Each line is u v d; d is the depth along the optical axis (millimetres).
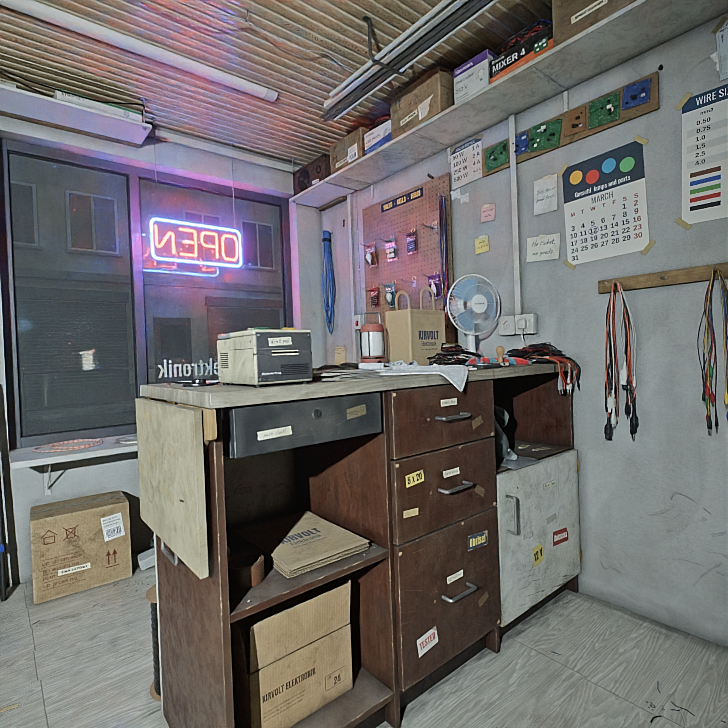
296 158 3015
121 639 1668
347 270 3011
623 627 1628
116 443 2232
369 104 2398
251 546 1246
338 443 1376
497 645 1514
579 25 1536
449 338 2333
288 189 3066
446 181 2310
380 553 1197
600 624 1650
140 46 1862
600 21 1476
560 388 1707
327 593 1176
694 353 1538
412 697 1319
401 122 2205
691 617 1573
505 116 2026
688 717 1227
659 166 1597
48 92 2187
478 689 1357
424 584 1270
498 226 2109
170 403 1080
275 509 1536
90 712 1324
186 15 1728
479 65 1924
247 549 1253
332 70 2098
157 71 2055
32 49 1882
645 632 1595
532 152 1954
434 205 2378
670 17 1448
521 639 1582
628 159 1672
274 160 3002
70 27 1733
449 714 1267
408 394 1240
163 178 2648
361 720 1149
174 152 2597
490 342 2167
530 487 1620
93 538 2062
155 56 1916
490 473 1471
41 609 1894
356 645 1344
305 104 2374
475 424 1425
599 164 1751
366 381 1145
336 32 1855
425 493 1277
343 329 3070
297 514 1449
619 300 1715
